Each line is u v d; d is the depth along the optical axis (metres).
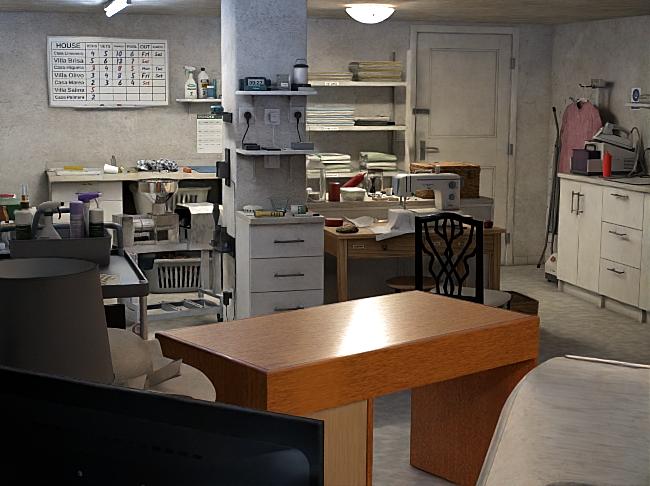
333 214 6.222
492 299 5.402
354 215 6.260
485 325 3.601
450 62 8.739
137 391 1.332
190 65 8.124
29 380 1.411
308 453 1.222
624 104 7.944
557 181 8.731
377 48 8.530
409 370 3.364
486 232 5.845
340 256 5.641
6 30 7.708
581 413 2.379
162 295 7.754
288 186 5.853
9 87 7.771
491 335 3.599
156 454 1.296
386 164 8.358
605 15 7.705
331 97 8.479
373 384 3.270
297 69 5.686
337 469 3.227
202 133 8.223
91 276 1.984
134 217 6.663
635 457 2.317
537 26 8.901
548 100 9.028
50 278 1.910
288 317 3.704
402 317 3.716
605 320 7.023
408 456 4.429
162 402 1.311
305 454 1.224
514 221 9.100
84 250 3.923
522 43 8.884
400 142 8.701
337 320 3.662
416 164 6.551
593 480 2.361
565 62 8.765
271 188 5.827
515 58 8.875
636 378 2.330
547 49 8.958
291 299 5.587
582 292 7.712
